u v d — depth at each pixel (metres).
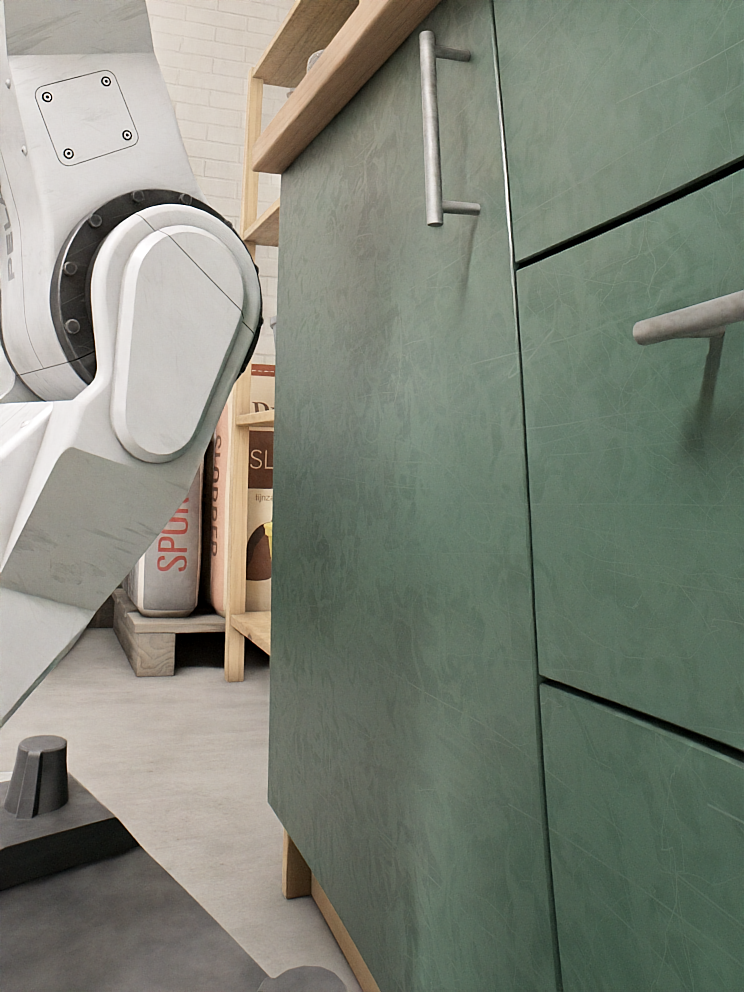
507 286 0.560
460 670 0.500
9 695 0.364
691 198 0.410
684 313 0.343
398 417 0.676
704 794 0.305
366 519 0.693
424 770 0.511
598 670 0.383
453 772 0.478
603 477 0.422
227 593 1.603
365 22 0.816
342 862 0.594
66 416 0.426
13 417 0.471
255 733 1.199
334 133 0.976
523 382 0.516
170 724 1.226
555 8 0.570
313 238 0.980
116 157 0.542
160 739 1.154
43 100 0.525
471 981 0.418
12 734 1.136
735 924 0.281
